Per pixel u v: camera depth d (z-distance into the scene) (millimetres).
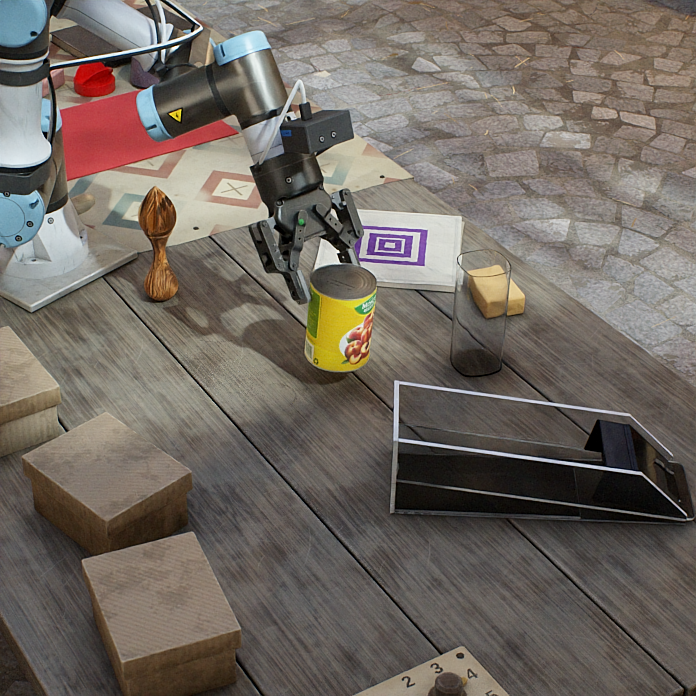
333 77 4325
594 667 1364
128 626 1297
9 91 1638
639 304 3335
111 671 1348
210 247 1978
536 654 1376
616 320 3278
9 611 1408
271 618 1407
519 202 3717
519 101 4218
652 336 3227
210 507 1539
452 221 2045
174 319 1831
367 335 1677
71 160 2170
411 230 2022
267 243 1626
